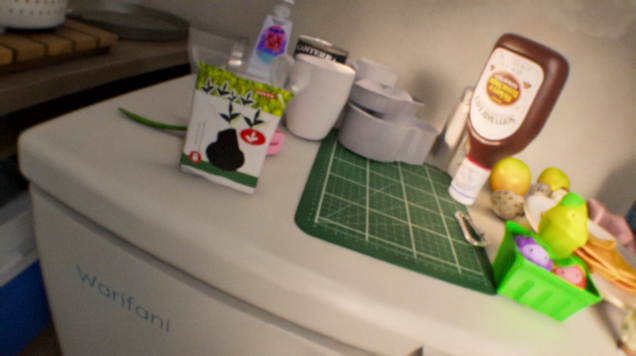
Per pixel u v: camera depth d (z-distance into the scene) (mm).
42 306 718
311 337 294
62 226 309
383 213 383
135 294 319
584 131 801
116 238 307
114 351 383
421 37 814
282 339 295
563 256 314
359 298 264
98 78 463
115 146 318
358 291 268
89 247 310
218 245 267
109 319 353
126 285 317
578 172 845
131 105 404
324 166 435
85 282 336
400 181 476
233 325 302
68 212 307
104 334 371
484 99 443
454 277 321
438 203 457
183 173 322
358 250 310
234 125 301
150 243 279
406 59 843
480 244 385
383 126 476
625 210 846
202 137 306
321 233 313
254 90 288
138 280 309
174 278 296
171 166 325
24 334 671
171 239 271
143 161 315
